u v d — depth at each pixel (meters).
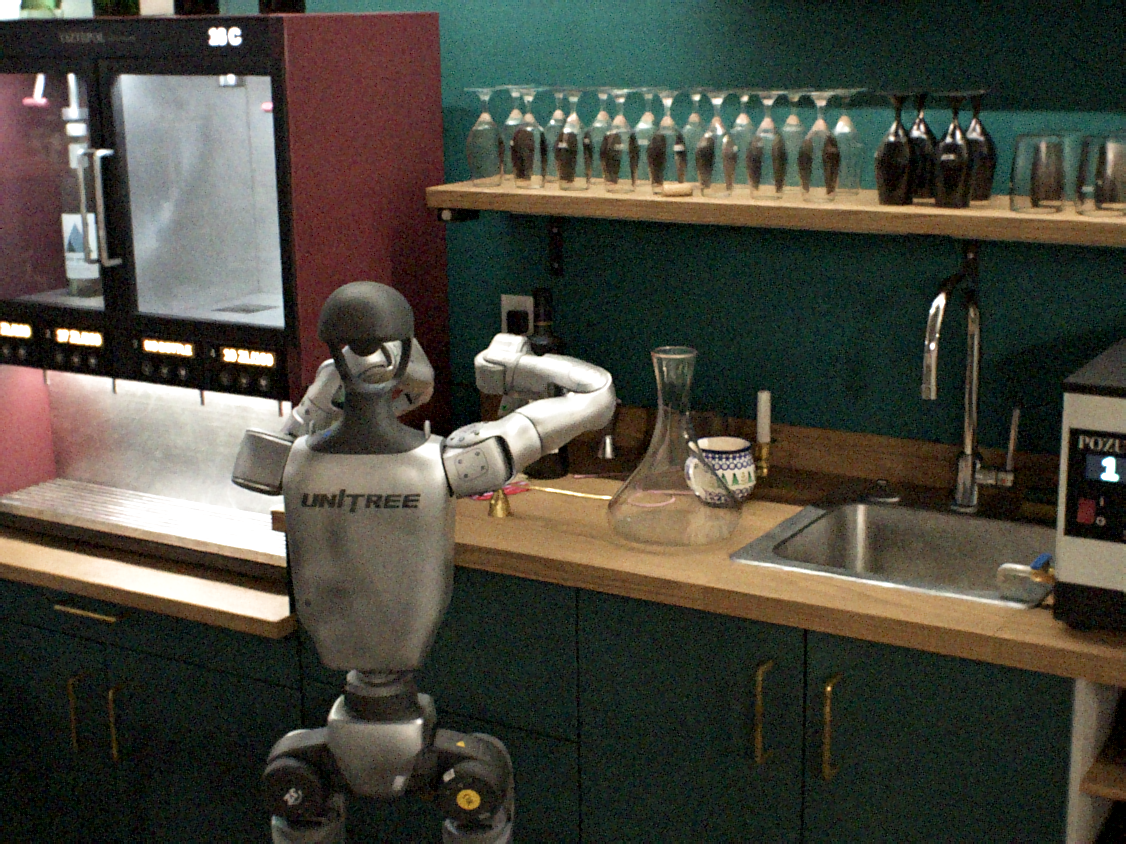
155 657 2.812
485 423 2.140
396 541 2.095
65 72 2.760
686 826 2.331
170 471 3.057
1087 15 2.373
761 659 2.214
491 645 2.441
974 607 2.100
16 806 3.086
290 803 2.230
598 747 2.380
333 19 2.608
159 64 2.652
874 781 2.166
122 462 3.116
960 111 2.494
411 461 2.080
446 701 2.506
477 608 2.440
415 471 2.079
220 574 2.832
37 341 2.932
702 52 2.686
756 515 2.493
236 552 2.796
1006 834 2.087
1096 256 2.436
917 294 2.586
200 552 2.835
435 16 2.832
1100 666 1.949
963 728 2.087
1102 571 1.970
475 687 2.472
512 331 2.943
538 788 2.451
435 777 2.211
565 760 2.415
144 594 2.749
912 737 2.125
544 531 2.434
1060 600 2.004
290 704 2.673
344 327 2.042
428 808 2.569
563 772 2.422
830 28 2.569
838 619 2.110
